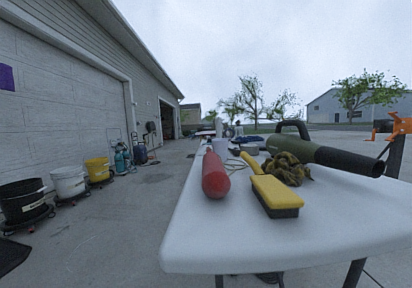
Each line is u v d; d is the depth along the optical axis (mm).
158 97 4996
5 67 887
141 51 3103
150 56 3451
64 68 1659
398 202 164
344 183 248
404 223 127
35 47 1276
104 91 2460
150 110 4260
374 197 188
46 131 1429
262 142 685
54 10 1337
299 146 345
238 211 197
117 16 2051
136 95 3408
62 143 1623
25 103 1207
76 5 1628
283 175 292
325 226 149
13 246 632
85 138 1999
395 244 119
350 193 211
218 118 1000
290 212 169
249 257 127
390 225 129
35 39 1270
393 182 221
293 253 125
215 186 213
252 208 202
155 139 4569
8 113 1054
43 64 1382
